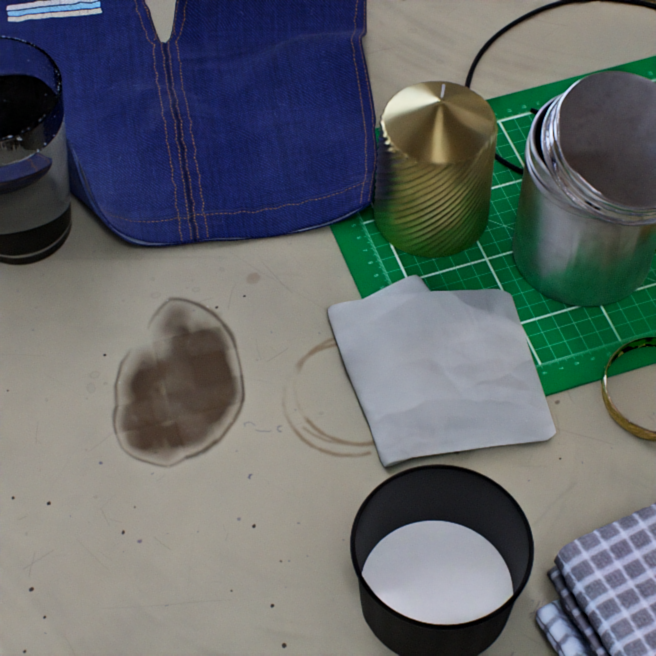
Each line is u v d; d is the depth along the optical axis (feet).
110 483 2.786
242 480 2.790
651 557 2.478
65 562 2.697
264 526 2.737
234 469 2.803
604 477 2.793
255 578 2.679
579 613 2.486
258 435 2.844
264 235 3.098
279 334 2.973
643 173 2.736
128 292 3.030
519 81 3.354
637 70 3.362
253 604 2.651
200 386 2.903
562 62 3.386
